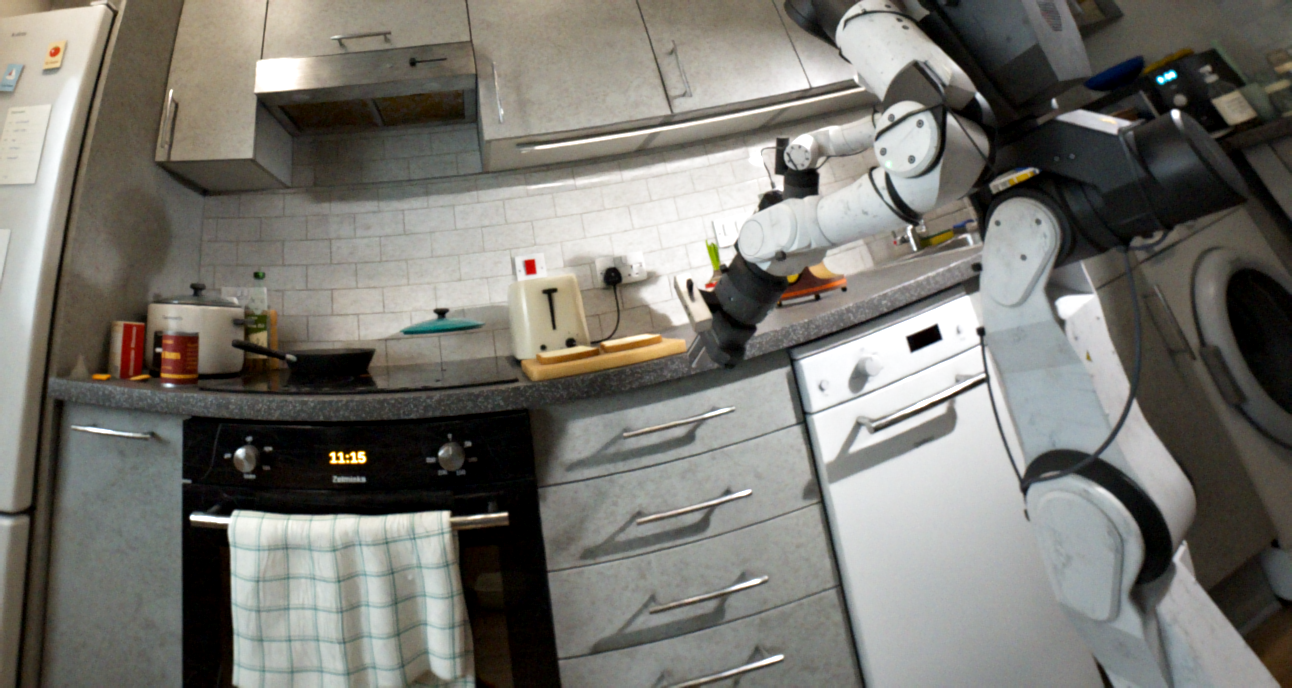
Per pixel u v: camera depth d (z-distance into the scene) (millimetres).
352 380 903
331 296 1333
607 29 1420
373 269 1376
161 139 1280
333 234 1436
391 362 1228
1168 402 527
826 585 503
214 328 974
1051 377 367
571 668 482
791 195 1035
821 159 1463
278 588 493
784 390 696
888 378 662
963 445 574
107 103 1083
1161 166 309
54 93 1014
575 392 707
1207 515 412
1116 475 277
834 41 580
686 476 638
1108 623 229
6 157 922
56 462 649
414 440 673
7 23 1133
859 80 669
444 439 673
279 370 1098
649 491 631
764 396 696
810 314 767
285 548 528
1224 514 404
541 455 681
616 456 670
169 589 545
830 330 712
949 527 506
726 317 610
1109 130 363
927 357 668
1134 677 206
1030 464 354
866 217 451
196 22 1491
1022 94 449
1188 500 246
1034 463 350
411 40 1428
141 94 1238
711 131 1476
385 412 702
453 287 1342
